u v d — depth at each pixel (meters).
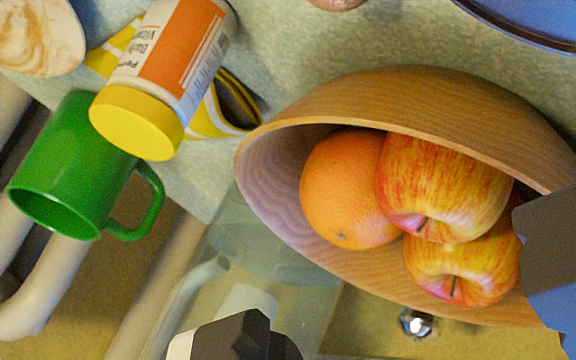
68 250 0.846
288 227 0.603
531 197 0.566
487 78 0.495
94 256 1.076
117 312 1.089
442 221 0.471
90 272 1.070
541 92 0.487
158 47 0.501
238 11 0.533
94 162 0.680
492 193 0.466
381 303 0.821
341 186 0.521
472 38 0.471
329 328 0.852
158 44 0.502
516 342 0.687
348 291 0.864
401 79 0.466
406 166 0.467
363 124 0.436
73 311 1.052
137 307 0.991
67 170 0.670
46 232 0.903
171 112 0.495
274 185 0.579
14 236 0.813
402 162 0.470
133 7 0.575
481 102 0.453
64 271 0.840
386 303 0.816
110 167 0.689
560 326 0.108
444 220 0.467
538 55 0.462
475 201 0.461
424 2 0.461
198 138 0.667
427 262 0.525
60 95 0.737
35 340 1.019
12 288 0.865
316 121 0.451
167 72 0.497
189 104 0.507
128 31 0.592
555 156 0.452
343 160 0.525
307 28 0.521
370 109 0.443
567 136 0.512
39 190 0.661
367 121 0.434
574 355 0.112
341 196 0.522
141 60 0.498
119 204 1.104
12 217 0.814
